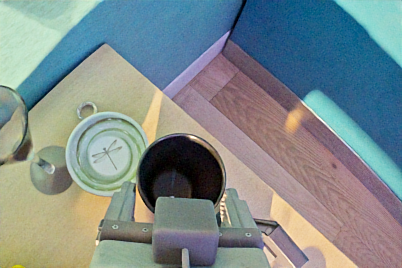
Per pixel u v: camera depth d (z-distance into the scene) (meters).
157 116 0.375
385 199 0.992
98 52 0.385
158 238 0.138
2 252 0.293
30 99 0.354
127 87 0.378
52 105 0.354
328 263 0.361
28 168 0.327
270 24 0.811
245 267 0.147
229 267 0.146
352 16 0.605
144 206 0.342
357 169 0.999
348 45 0.675
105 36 0.404
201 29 0.731
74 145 0.330
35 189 0.322
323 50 0.747
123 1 0.373
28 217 0.312
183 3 0.530
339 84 0.795
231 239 0.172
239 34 0.934
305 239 0.365
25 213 0.312
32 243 0.304
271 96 1.058
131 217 0.240
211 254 0.143
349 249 0.957
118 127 0.350
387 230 1.006
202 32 0.756
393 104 0.696
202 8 0.626
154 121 0.373
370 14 0.566
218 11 0.727
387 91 0.683
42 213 0.317
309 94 0.918
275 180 0.978
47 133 0.343
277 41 0.844
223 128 0.995
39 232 0.310
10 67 0.278
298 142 1.032
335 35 0.682
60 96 0.359
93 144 0.342
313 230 0.370
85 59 0.404
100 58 0.383
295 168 1.003
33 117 0.345
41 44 0.298
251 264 0.150
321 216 0.972
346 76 0.754
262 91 1.061
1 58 0.256
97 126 0.345
